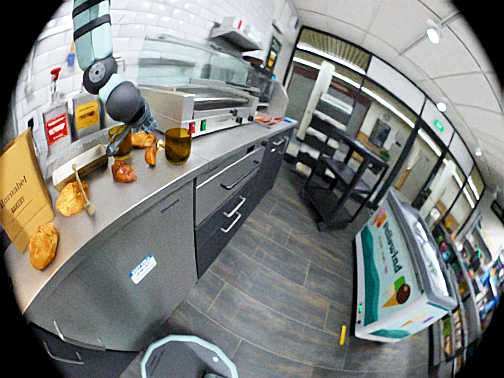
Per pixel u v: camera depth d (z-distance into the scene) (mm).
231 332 777
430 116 1380
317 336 840
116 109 151
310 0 961
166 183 330
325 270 1374
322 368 615
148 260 365
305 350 743
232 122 723
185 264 628
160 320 552
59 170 167
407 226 860
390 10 404
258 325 860
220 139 611
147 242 342
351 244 1771
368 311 820
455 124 952
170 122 456
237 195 913
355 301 1089
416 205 2147
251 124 932
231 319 851
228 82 519
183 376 342
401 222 966
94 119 318
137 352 367
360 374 507
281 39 1611
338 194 2753
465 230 1233
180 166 396
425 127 1533
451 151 1278
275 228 1651
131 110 176
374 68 1642
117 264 246
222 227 914
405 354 507
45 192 96
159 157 399
